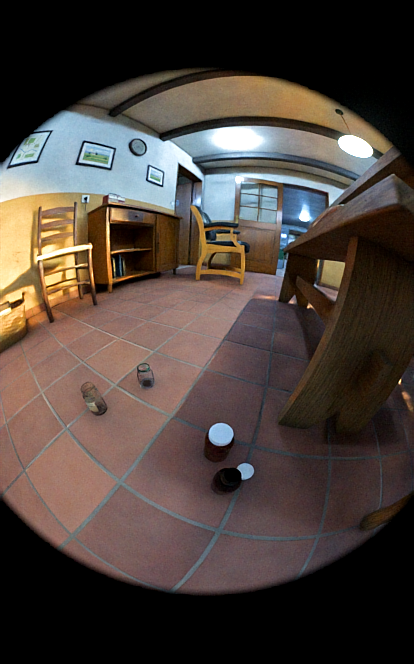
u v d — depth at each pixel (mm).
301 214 4301
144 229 1542
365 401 217
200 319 851
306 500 150
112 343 605
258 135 1016
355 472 160
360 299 167
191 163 1966
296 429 313
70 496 113
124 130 631
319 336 751
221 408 381
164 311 929
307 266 1049
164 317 854
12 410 203
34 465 122
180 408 375
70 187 679
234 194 2527
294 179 1896
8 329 425
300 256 1039
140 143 940
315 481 183
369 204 59
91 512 104
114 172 979
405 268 102
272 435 307
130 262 1736
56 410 285
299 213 4261
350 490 125
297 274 1110
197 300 1137
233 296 1283
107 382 420
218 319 862
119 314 871
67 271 1058
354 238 143
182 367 514
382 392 191
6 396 226
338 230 153
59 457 180
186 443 291
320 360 233
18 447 128
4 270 459
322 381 245
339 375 226
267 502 168
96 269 1225
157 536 101
